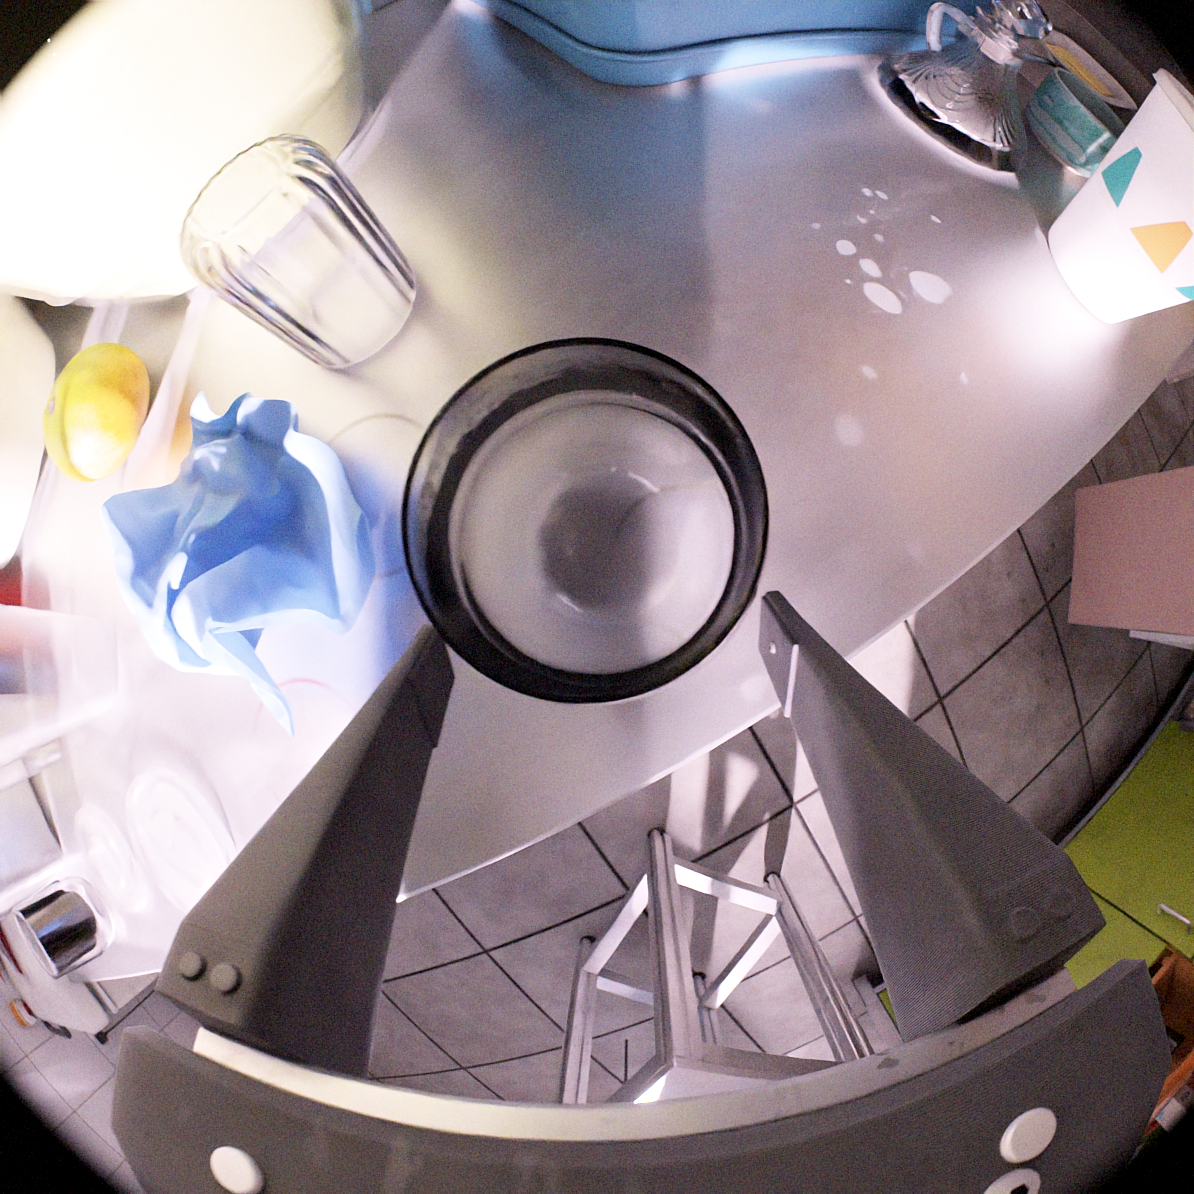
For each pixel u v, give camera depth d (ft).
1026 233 0.647
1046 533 3.320
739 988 3.432
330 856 0.200
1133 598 2.156
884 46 0.605
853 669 0.292
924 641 3.369
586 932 3.465
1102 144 0.457
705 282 0.672
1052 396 0.653
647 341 0.675
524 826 0.686
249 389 0.696
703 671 0.677
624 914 2.998
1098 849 2.629
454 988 3.509
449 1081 3.533
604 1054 3.475
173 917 0.717
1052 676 3.326
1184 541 1.704
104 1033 1.737
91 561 0.713
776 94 0.662
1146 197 0.310
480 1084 3.522
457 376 0.684
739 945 3.429
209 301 0.699
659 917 2.337
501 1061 3.508
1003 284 0.653
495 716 0.686
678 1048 1.391
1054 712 3.326
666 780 3.436
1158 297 0.448
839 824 0.265
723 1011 3.437
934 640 3.366
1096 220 0.465
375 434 0.689
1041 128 0.581
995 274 0.653
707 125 0.668
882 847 0.209
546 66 0.675
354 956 0.191
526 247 0.680
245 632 0.699
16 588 0.730
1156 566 1.955
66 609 0.719
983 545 0.662
